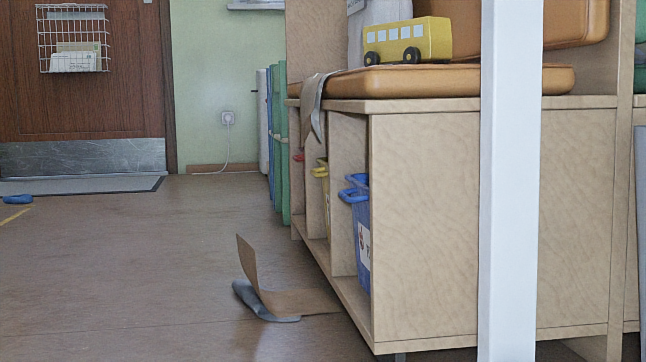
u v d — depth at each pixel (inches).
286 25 68.95
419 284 33.62
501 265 29.51
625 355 38.67
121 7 134.33
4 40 130.87
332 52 70.09
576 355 38.87
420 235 33.28
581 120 33.90
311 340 42.28
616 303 35.63
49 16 128.23
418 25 37.46
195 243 71.41
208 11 134.26
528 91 28.64
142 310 49.00
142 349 41.31
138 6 134.18
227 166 138.51
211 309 48.92
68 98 134.96
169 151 137.79
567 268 34.87
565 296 35.06
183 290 53.93
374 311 33.43
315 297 50.57
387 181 32.63
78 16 134.28
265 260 63.32
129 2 134.46
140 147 137.83
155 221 84.83
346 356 39.55
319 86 44.09
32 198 102.42
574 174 34.23
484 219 29.97
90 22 133.74
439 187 33.11
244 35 136.04
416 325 33.89
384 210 32.80
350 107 35.14
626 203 34.94
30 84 133.40
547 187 34.07
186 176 133.55
